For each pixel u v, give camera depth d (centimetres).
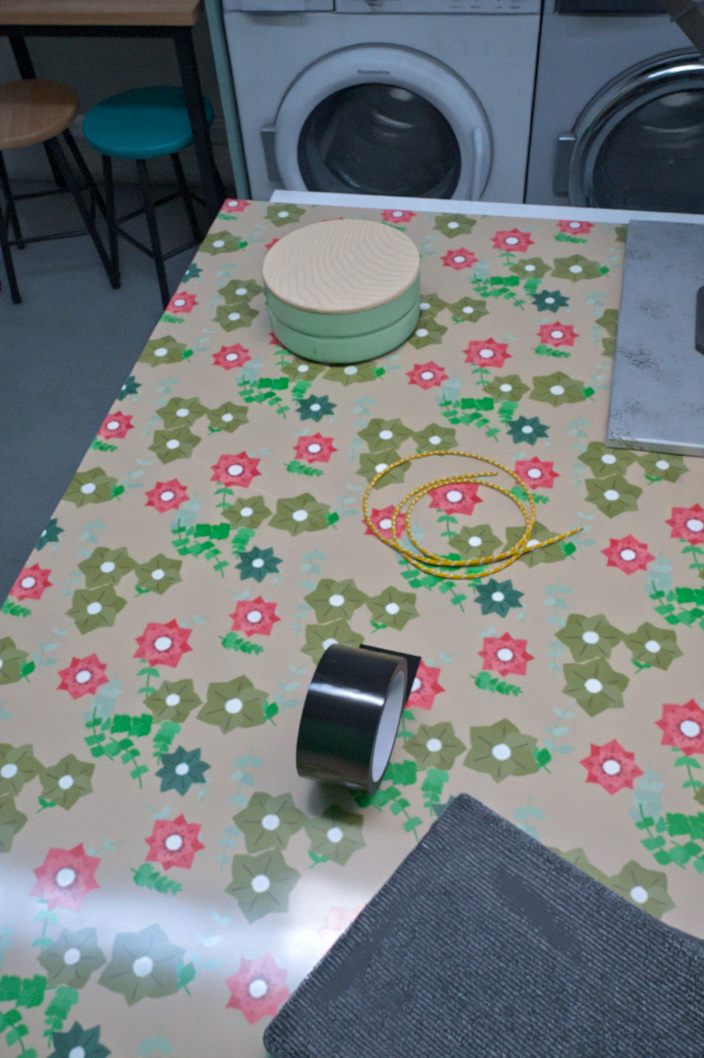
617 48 180.5
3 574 198.9
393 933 59.0
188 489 86.5
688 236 101.6
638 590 75.9
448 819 62.6
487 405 90.2
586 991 56.2
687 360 89.8
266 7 184.2
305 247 95.8
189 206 258.1
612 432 84.8
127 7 191.1
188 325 101.1
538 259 103.5
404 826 65.4
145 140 215.6
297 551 81.1
